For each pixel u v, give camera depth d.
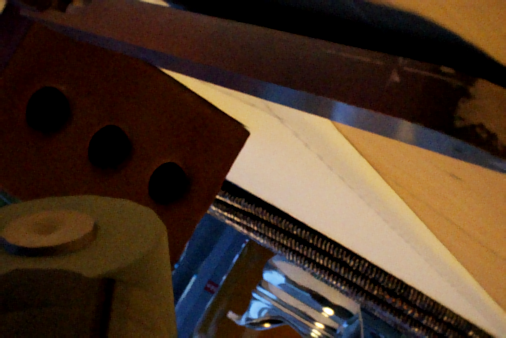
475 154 0.149
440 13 0.136
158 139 0.361
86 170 0.353
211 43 0.188
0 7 0.263
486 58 0.143
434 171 0.249
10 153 0.342
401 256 0.528
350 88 0.157
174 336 0.071
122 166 0.358
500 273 0.365
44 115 0.357
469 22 0.133
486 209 0.257
